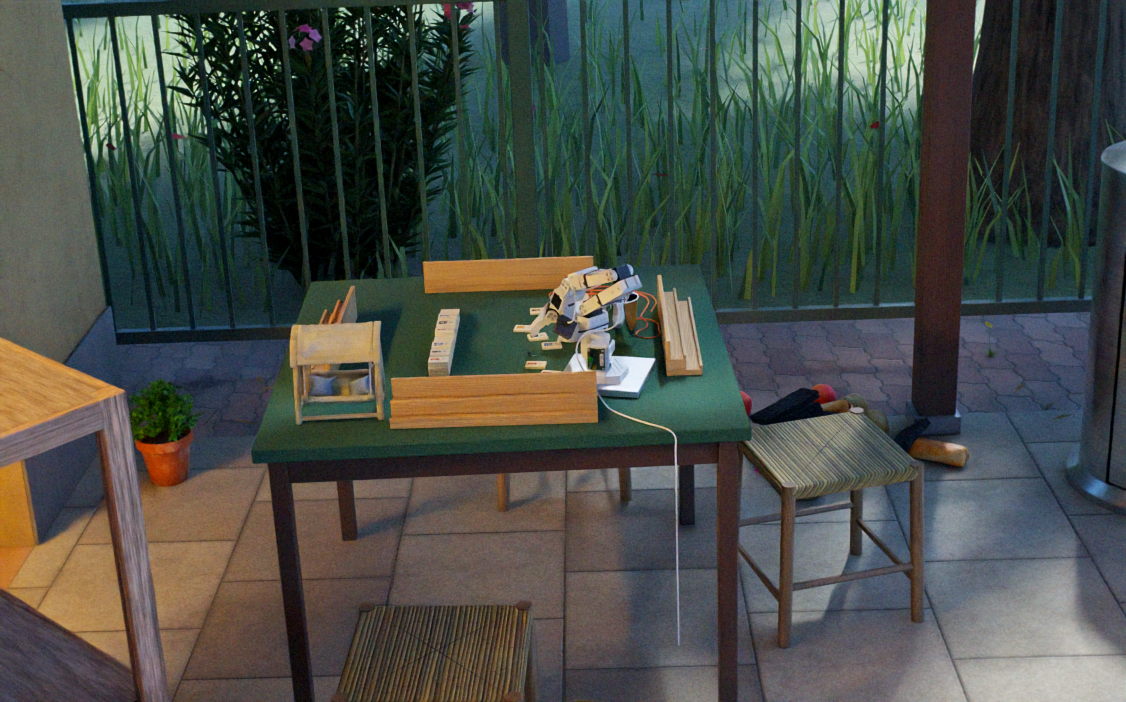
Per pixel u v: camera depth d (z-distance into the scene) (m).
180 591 3.725
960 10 3.938
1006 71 5.891
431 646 2.792
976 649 3.359
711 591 3.622
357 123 5.149
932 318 4.219
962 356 4.813
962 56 3.977
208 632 3.554
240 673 3.397
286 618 3.047
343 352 2.967
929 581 3.621
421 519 4.002
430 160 5.502
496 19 4.511
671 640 3.442
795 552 3.769
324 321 3.459
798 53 4.528
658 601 3.592
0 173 3.814
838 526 3.876
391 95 5.387
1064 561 3.677
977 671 3.285
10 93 3.897
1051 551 3.721
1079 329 4.971
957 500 3.972
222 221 4.734
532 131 4.598
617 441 2.905
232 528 4.002
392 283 3.703
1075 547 3.733
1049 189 4.652
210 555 3.878
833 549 3.774
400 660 2.755
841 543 3.798
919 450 4.164
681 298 3.529
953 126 4.039
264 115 5.285
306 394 3.013
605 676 3.327
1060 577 3.612
